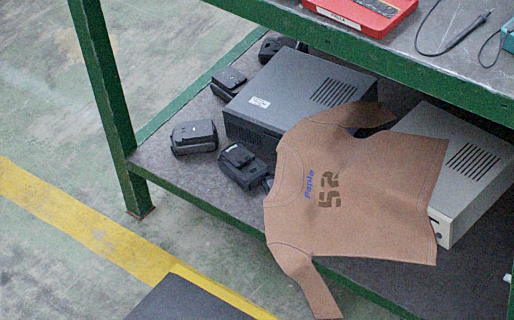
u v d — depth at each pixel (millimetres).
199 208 2636
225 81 2560
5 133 2911
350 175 2249
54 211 2678
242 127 2421
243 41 2749
